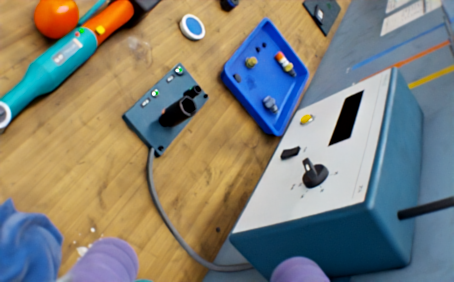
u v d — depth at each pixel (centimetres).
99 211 60.3
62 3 58.3
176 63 82.8
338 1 163.8
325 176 47.2
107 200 62.0
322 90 106.6
